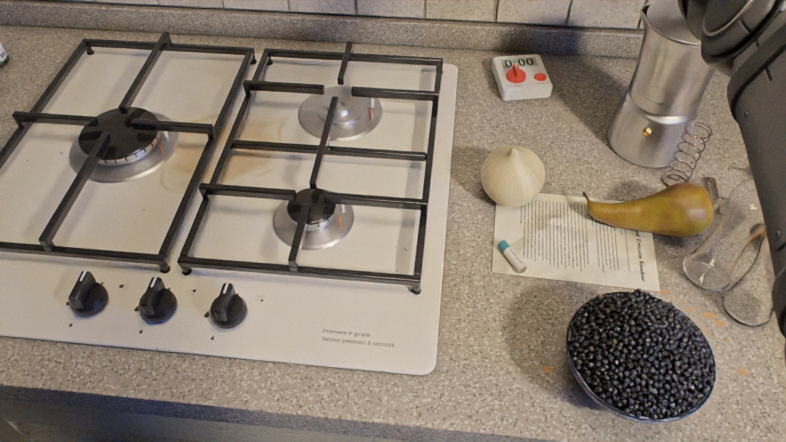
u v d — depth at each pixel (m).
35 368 0.630
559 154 0.817
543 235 0.729
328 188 0.776
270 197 0.719
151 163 0.804
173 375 0.623
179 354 0.638
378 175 0.789
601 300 0.596
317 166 0.740
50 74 0.940
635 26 0.916
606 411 0.594
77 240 0.728
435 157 0.809
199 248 0.718
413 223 0.738
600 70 0.929
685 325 0.567
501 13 0.923
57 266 0.705
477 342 0.642
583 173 0.794
